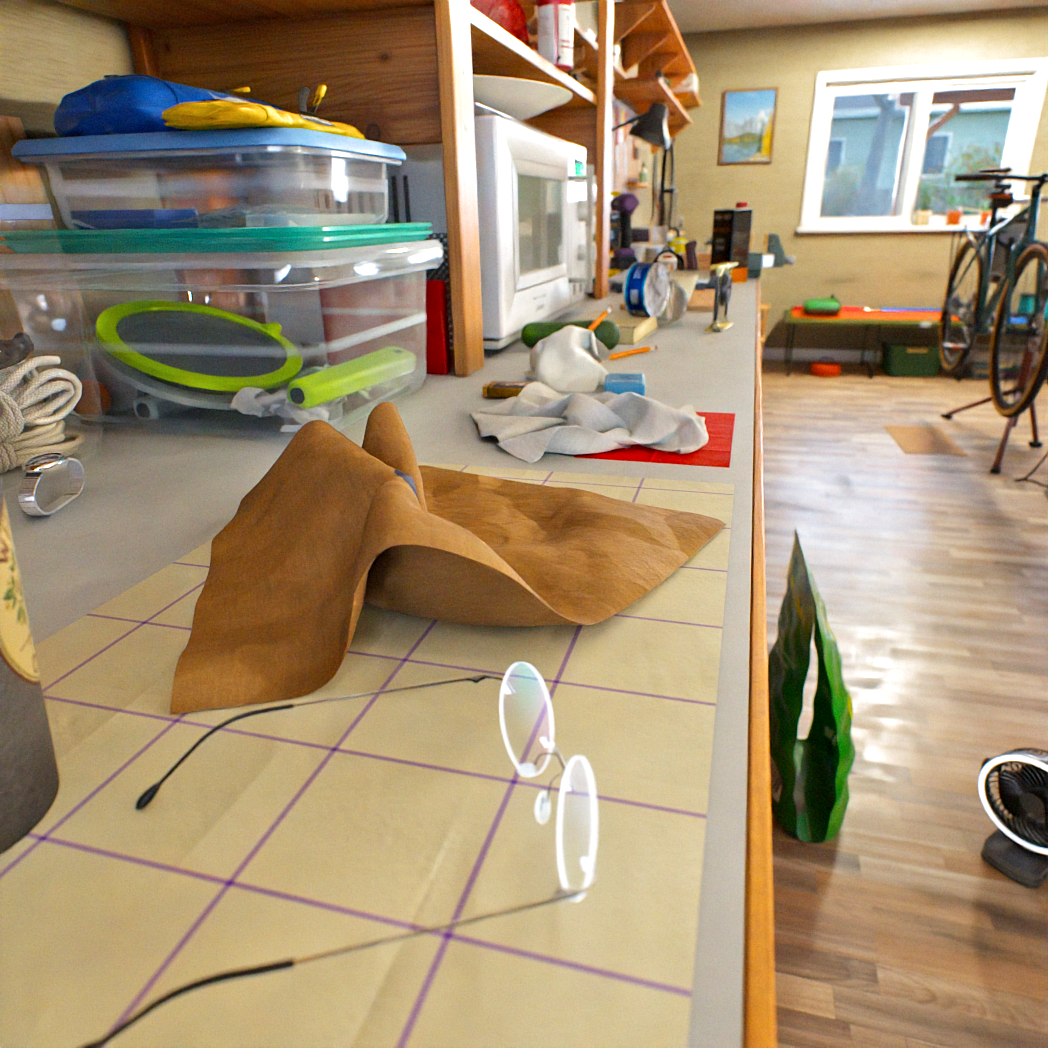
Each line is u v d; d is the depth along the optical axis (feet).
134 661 1.129
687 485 1.814
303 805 0.846
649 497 1.742
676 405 2.583
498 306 3.358
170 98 2.183
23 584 1.385
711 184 19.809
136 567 1.445
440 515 1.647
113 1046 0.602
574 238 4.570
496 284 3.323
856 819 5.151
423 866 0.764
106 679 1.086
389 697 1.034
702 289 6.045
